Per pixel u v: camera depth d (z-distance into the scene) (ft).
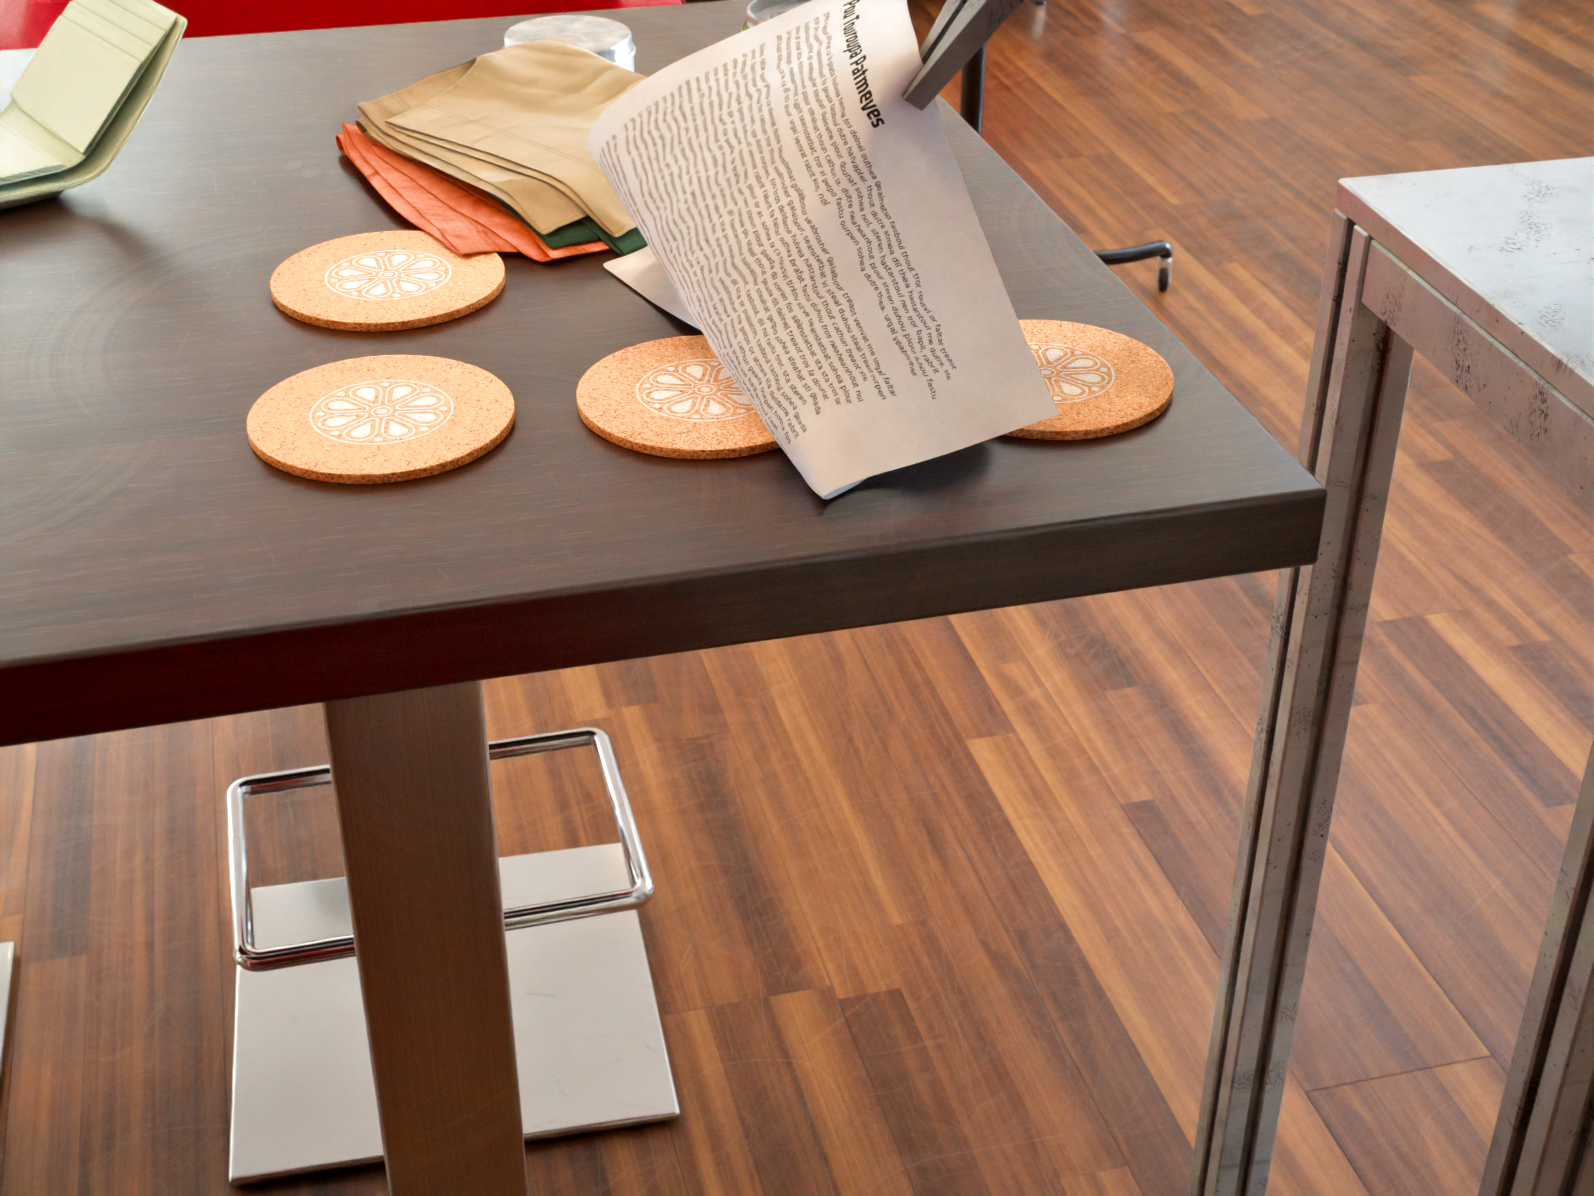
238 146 3.437
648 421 2.576
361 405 2.610
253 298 2.920
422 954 3.681
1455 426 10.088
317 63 3.808
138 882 7.169
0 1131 6.202
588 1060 6.392
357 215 3.184
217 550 2.335
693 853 7.308
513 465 2.507
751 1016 6.618
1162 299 11.356
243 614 2.222
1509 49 15.113
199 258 3.039
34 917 7.014
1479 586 8.838
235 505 2.422
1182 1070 6.424
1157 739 7.894
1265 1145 4.702
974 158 3.403
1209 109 14.003
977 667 8.305
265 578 2.284
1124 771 7.722
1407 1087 6.368
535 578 2.286
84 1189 6.013
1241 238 12.092
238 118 3.553
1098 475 2.490
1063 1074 6.407
